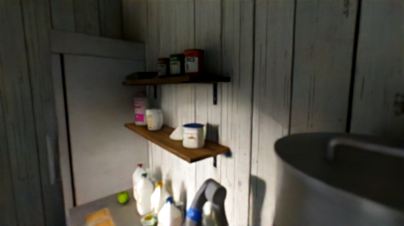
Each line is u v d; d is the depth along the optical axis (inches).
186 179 45.31
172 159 50.52
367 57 17.35
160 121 45.20
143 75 46.67
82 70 49.59
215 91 34.40
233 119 31.65
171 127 49.25
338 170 9.02
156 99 56.02
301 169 9.50
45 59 62.87
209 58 35.46
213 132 36.13
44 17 61.82
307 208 9.21
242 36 28.83
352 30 18.10
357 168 9.02
